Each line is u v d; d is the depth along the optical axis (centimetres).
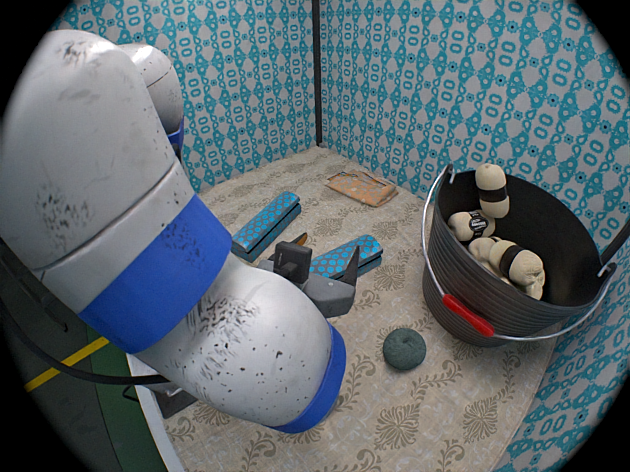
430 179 68.0
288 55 71.3
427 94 55.5
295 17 64.0
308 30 69.6
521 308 24.9
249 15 55.7
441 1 38.9
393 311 47.0
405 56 54.2
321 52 75.5
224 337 8.8
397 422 31.8
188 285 7.8
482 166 41.6
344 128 86.6
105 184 5.3
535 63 32.1
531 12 26.6
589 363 21.7
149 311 6.9
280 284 11.7
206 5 46.9
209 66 58.3
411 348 36.2
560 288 34.3
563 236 36.6
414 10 44.9
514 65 35.7
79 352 97.9
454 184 44.9
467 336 37.8
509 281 37.3
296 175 84.8
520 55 33.6
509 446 24.9
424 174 68.9
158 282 7.0
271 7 57.7
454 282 33.6
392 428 31.1
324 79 81.5
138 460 64.8
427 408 32.9
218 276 10.5
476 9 34.6
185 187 8.9
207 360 8.6
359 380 37.4
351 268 32.2
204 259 8.5
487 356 38.2
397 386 36.2
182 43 49.7
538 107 36.2
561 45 25.9
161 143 7.4
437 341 41.7
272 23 61.2
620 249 29.2
